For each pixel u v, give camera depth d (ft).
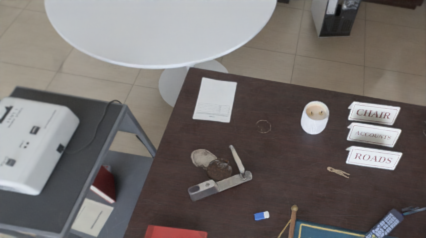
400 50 7.938
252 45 7.668
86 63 7.041
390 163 3.380
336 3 7.034
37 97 3.373
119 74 6.957
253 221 3.064
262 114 3.683
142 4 4.497
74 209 2.837
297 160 3.421
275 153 3.445
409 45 8.049
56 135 2.908
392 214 3.119
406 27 8.377
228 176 3.239
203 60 4.090
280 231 3.034
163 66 3.990
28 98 3.359
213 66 7.162
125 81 6.876
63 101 3.372
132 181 4.531
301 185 3.282
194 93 3.762
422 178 3.418
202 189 2.954
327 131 3.631
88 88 6.717
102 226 4.191
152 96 6.733
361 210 3.194
